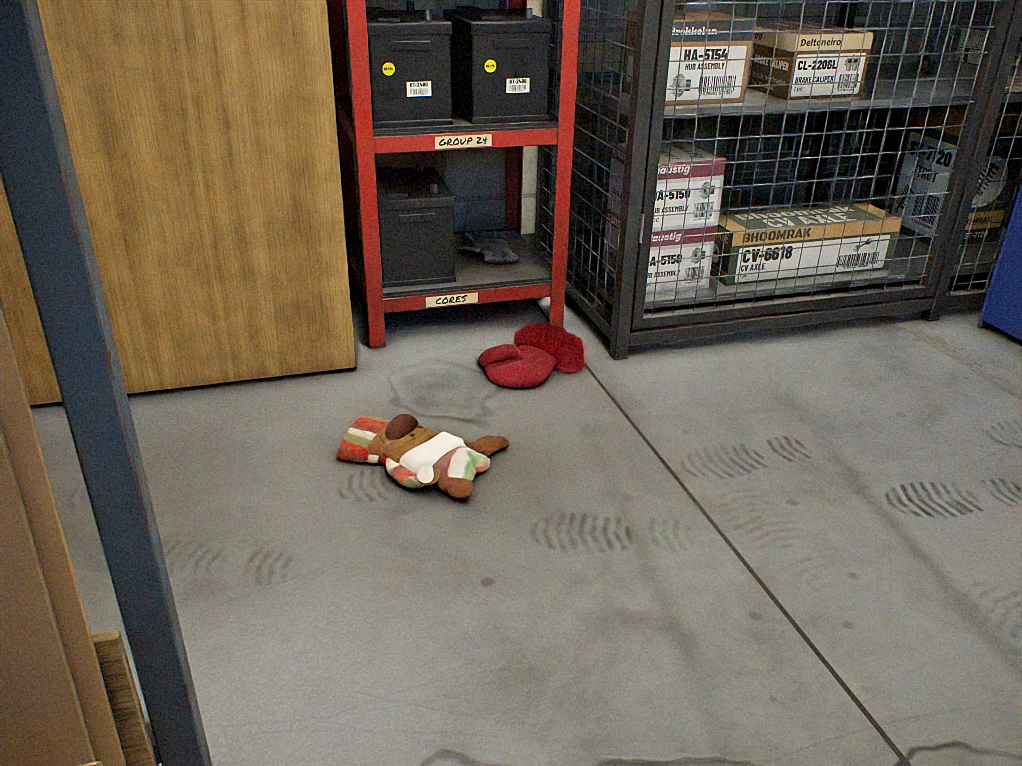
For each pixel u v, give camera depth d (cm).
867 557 130.8
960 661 112.6
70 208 58.7
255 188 157.5
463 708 104.7
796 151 243.7
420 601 120.9
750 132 236.8
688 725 103.0
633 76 161.2
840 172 251.5
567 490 144.9
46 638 70.0
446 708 104.6
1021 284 193.4
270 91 150.4
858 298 199.5
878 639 115.8
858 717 104.4
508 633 115.8
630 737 101.3
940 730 102.9
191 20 141.8
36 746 73.7
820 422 166.0
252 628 115.8
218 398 170.5
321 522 136.2
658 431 162.1
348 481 146.2
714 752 99.7
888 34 234.6
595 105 220.5
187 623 116.4
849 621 118.7
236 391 173.1
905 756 99.6
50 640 70.1
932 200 224.5
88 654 72.8
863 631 117.1
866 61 183.2
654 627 117.2
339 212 164.0
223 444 155.8
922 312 210.5
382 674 109.2
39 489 65.8
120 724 78.4
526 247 216.1
